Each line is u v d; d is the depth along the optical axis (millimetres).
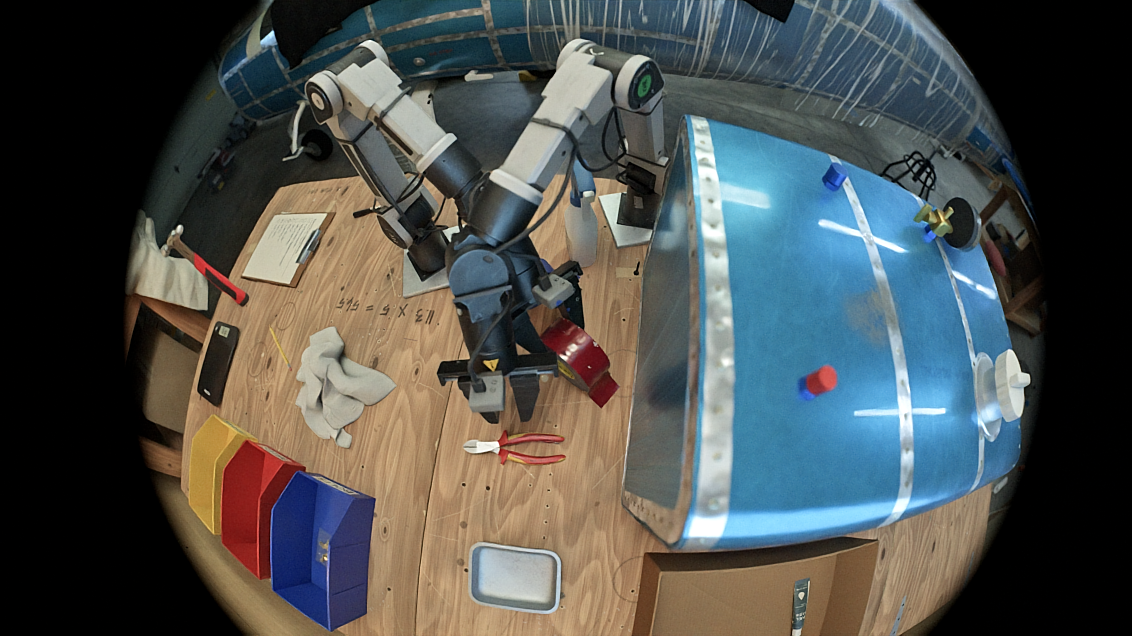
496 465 499
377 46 256
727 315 218
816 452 180
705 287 227
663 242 414
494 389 343
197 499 313
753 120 2009
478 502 473
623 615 400
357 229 693
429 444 507
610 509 474
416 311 605
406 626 368
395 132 297
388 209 449
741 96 2160
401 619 373
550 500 479
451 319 599
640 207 621
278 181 1826
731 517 168
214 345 541
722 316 218
